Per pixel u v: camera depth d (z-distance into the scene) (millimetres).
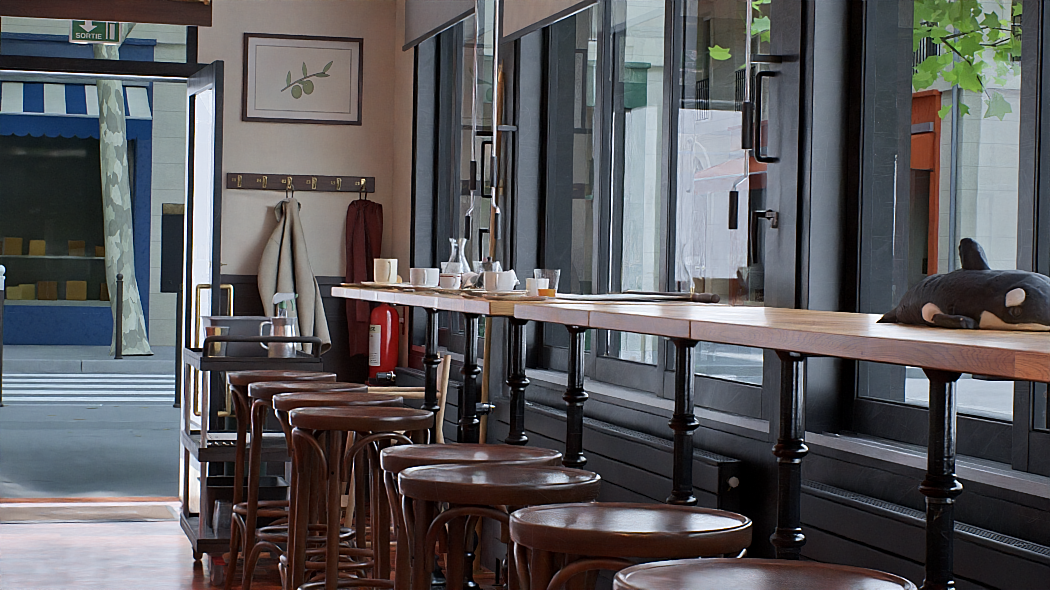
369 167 10196
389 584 5477
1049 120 3878
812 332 2858
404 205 9905
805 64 4889
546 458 4141
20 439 13338
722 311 4108
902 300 3287
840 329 2938
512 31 7517
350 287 7085
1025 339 2637
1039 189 3876
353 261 10129
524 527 3084
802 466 4839
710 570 2664
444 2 8740
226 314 10025
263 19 10050
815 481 4759
